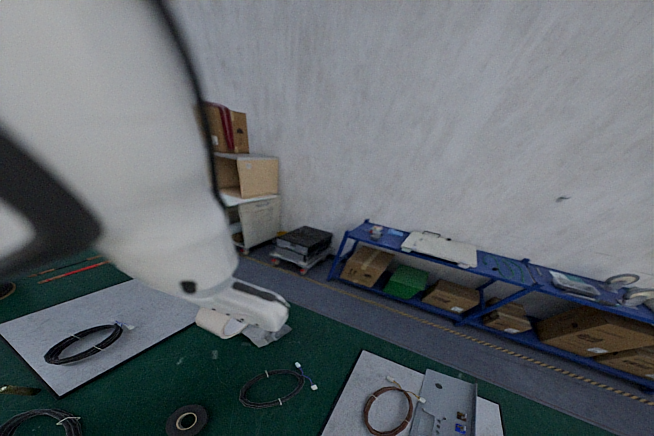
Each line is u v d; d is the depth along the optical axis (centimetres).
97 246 9.6
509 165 126.3
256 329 58.9
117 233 8.7
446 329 179.3
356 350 63.0
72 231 6.7
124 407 44.1
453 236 172.4
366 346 64.7
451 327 182.1
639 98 92.2
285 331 62.3
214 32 142.0
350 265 186.3
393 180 161.1
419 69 114.0
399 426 45.4
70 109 5.0
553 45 91.9
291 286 203.5
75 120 5.2
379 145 148.2
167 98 6.2
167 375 50.5
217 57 152.2
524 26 91.6
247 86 157.6
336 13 112.3
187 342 58.5
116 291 70.2
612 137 102.8
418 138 135.8
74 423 39.7
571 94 99.0
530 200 134.0
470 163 133.6
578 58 91.6
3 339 52.0
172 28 5.3
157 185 7.5
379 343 66.3
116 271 80.1
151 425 42.1
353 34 115.2
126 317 62.0
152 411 44.1
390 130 139.2
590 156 110.1
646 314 116.9
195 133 7.8
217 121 141.7
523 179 128.2
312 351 60.9
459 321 180.1
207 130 8.6
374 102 132.3
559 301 173.5
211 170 11.1
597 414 131.9
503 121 114.5
